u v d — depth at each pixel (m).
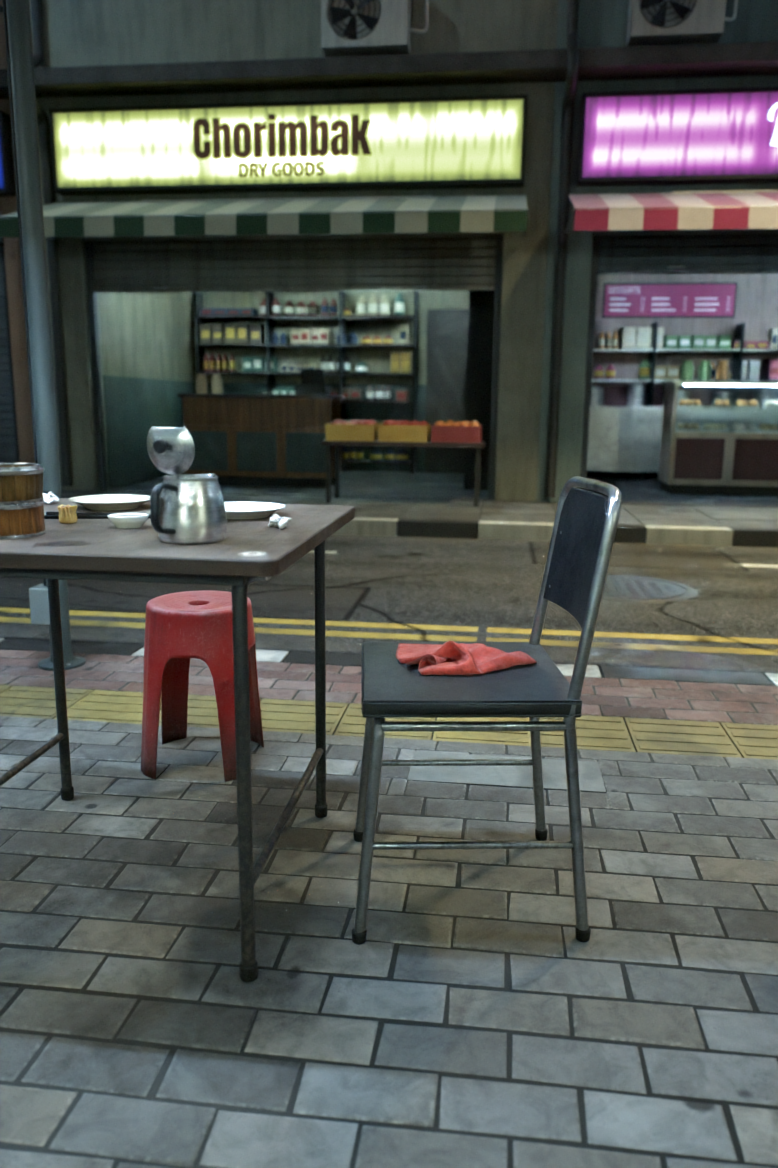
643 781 2.385
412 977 1.560
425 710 1.571
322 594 2.042
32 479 1.526
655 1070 1.347
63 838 2.036
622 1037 1.416
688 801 2.266
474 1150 1.200
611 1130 1.235
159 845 2.010
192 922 1.716
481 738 2.674
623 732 2.745
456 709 1.571
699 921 1.738
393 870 1.915
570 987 1.538
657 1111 1.269
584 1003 1.495
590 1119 1.254
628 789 2.335
